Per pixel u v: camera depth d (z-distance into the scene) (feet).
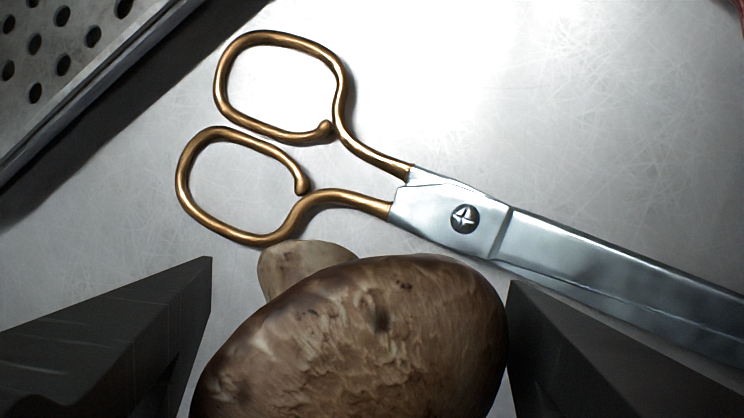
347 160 0.820
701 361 0.619
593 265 0.655
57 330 0.317
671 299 0.615
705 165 0.645
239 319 0.851
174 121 0.938
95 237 0.969
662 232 0.655
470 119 0.762
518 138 0.735
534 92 0.734
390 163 0.779
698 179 0.646
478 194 0.721
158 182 0.935
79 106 0.985
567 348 0.339
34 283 1.009
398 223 0.757
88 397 0.270
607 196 0.685
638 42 0.691
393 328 0.344
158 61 0.966
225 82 0.912
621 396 0.283
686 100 0.662
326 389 0.342
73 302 0.971
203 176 0.905
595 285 0.651
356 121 0.822
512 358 0.408
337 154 0.827
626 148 0.683
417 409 0.346
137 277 0.928
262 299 0.842
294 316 0.347
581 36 0.720
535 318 0.381
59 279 0.988
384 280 0.351
